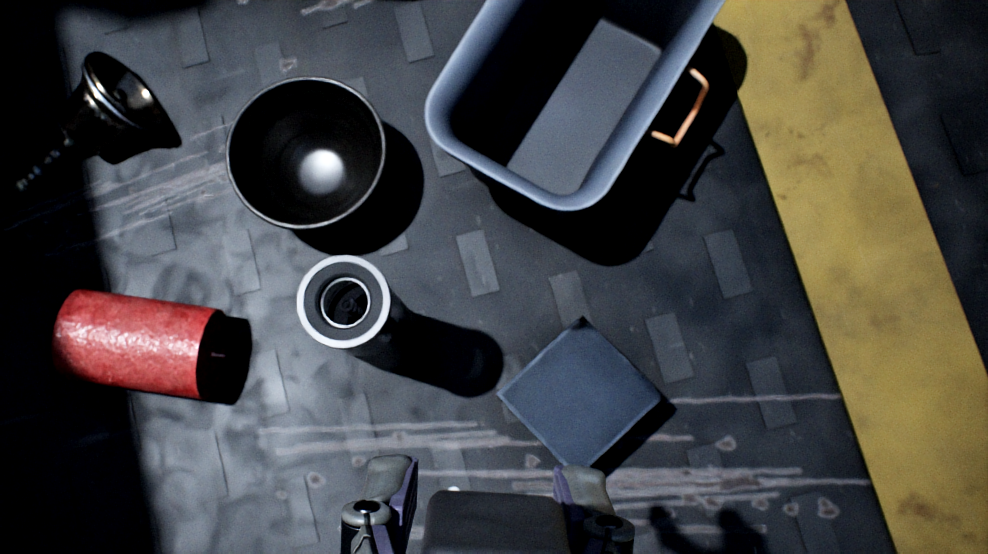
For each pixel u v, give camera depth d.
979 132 0.758
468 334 0.762
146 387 0.731
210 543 0.754
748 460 0.722
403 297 0.773
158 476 0.769
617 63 0.784
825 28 0.768
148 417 0.778
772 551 0.708
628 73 0.781
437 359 0.760
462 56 0.657
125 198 0.814
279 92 0.742
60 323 0.726
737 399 0.730
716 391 0.733
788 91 0.762
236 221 0.800
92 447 0.779
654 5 0.733
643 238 0.759
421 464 0.747
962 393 0.707
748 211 0.755
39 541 0.770
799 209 0.744
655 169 0.769
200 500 0.760
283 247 0.791
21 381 0.795
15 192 0.818
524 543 0.152
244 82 0.821
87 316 0.727
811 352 0.730
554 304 0.758
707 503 0.717
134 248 0.805
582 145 0.774
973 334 0.720
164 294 0.795
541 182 0.772
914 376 0.713
